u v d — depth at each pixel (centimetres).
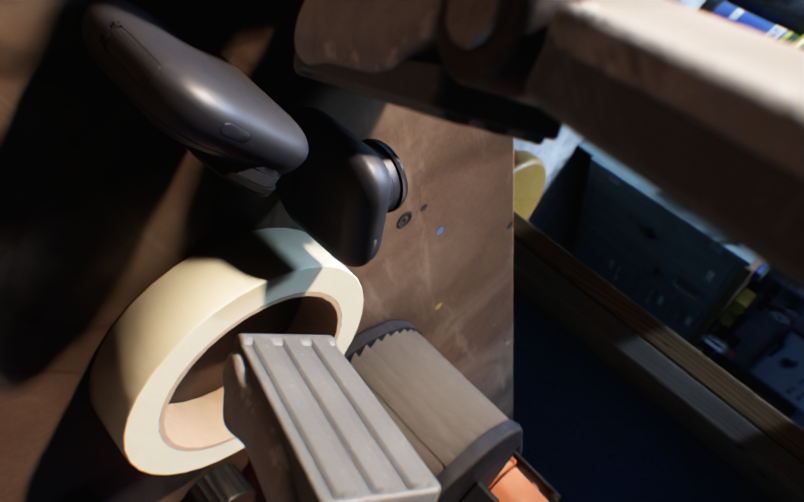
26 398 20.0
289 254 22.0
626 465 94.9
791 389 381.2
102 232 18.0
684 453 94.6
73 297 18.7
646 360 92.6
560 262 101.5
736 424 87.1
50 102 14.7
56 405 21.2
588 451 96.4
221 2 16.0
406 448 7.5
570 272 100.5
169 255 20.4
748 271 251.2
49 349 19.4
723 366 412.1
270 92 19.0
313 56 7.3
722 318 304.4
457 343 48.0
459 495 32.8
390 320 36.2
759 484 89.3
